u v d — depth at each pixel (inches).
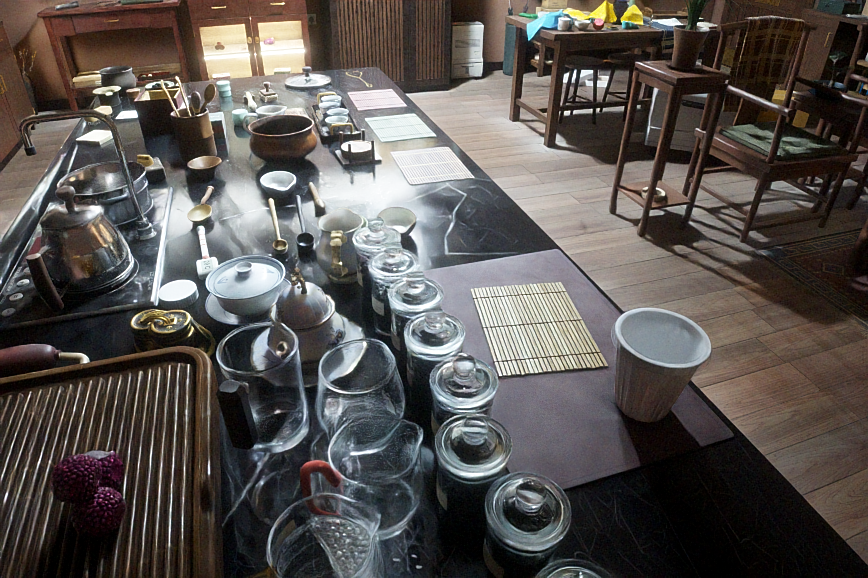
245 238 39.79
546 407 26.41
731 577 19.56
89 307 32.16
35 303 32.42
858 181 118.73
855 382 74.22
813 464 62.91
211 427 22.73
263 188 44.61
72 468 17.66
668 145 110.35
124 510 18.66
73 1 154.69
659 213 115.96
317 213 43.06
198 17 161.44
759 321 85.60
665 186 112.25
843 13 162.53
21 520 18.78
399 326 27.47
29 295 33.09
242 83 75.05
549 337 30.53
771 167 96.36
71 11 152.01
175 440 22.04
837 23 159.79
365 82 75.11
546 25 133.13
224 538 20.80
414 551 20.52
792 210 118.33
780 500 22.21
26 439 21.87
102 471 19.20
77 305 32.31
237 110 60.50
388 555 20.38
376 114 63.58
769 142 102.78
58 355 27.68
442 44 181.62
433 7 174.36
